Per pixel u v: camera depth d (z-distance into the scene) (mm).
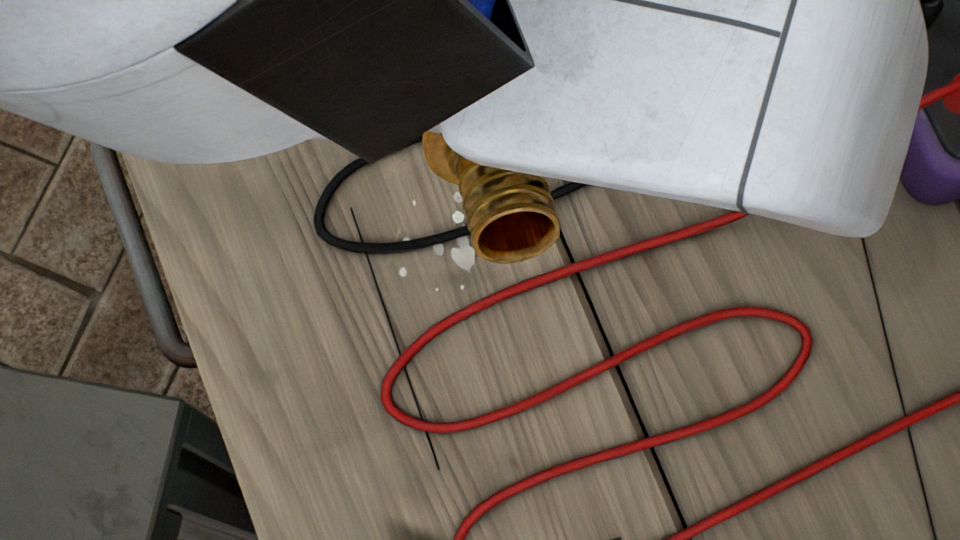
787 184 226
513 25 209
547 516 511
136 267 626
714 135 223
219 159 211
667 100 226
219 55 171
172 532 591
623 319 527
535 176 327
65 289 1464
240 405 521
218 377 524
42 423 560
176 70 173
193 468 627
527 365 523
